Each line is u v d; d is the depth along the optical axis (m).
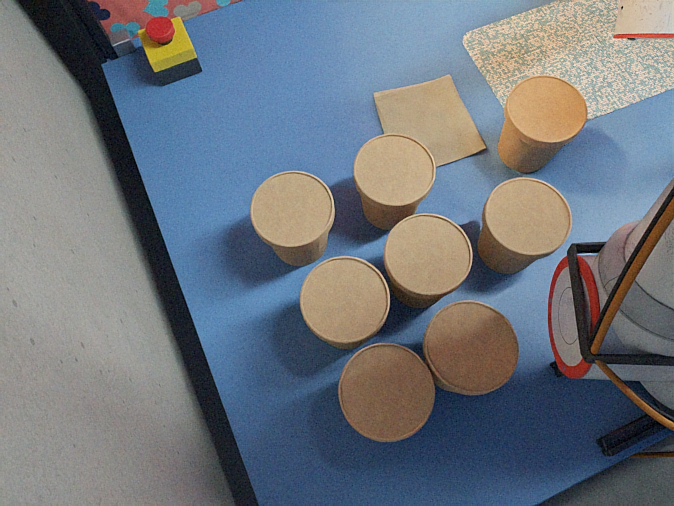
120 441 0.426
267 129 0.799
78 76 0.957
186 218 0.749
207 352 0.680
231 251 0.729
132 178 1.030
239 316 0.696
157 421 0.535
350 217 0.744
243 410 0.653
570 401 0.648
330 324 0.586
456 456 0.628
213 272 0.719
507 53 0.837
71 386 0.386
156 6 0.836
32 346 0.356
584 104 0.677
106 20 0.820
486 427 0.639
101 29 0.797
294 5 0.886
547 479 0.617
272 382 0.664
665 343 0.420
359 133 0.793
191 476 0.563
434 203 0.748
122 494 0.388
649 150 0.770
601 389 0.652
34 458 0.301
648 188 0.748
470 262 0.605
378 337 0.682
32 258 0.419
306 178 0.652
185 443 0.594
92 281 0.533
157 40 0.774
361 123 0.799
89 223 0.613
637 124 0.787
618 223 0.730
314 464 0.629
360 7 0.881
